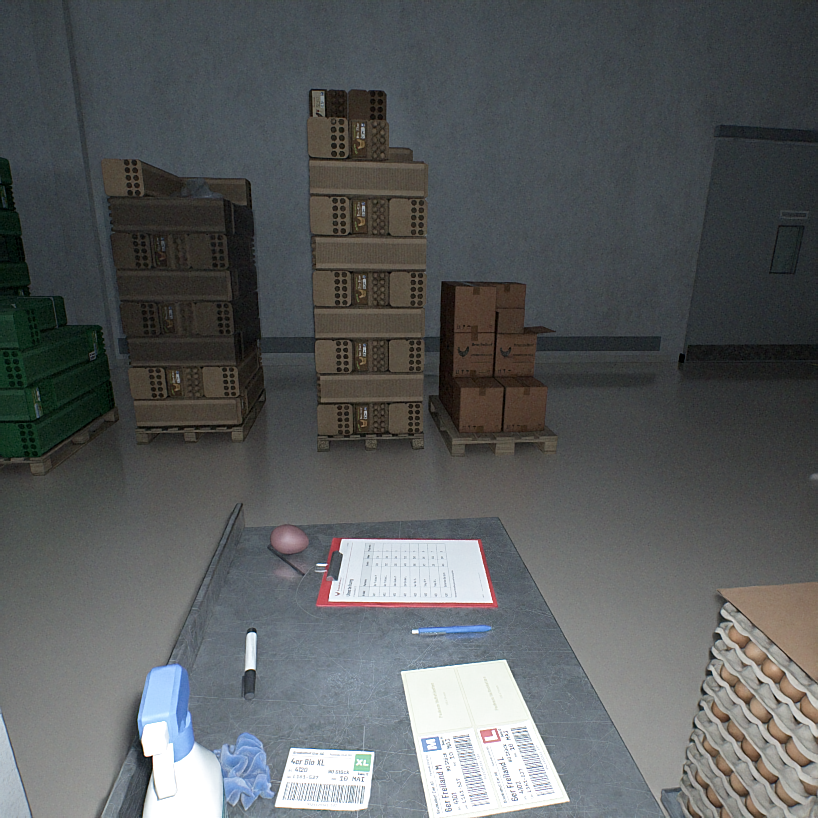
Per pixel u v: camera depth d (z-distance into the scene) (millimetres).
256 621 885
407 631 868
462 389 3853
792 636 985
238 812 580
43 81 5534
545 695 745
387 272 3875
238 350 4041
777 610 1058
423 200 3523
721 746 1133
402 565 1043
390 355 3809
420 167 3460
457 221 6565
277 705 721
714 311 7199
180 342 3848
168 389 3963
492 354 4144
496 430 3973
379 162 3425
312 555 1080
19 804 787
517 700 734
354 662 800
